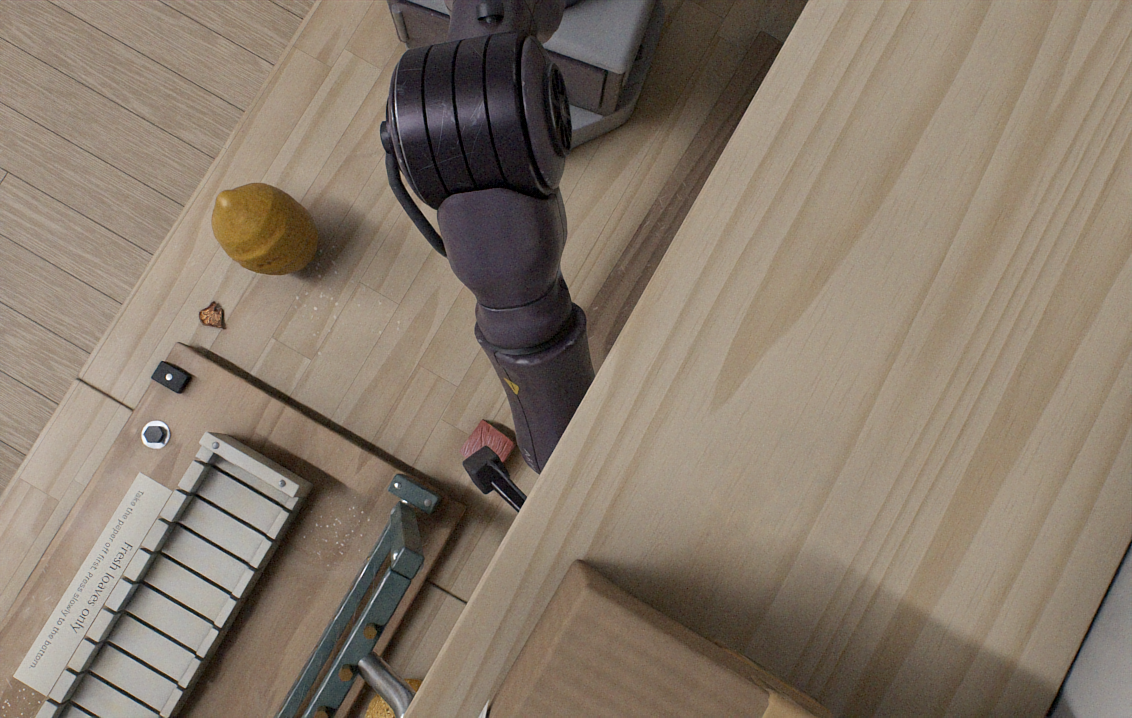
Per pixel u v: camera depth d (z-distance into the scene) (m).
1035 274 0.392
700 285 0.388
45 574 0.831
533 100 0.392
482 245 0.421
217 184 0.896
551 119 0.401
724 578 0.375
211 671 0.825
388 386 0.879
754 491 0.379
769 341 0.386
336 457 0.849
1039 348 0.389
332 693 0.577
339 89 0.910
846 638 0.374
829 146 0.396
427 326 0.887
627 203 0.905
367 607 0.583
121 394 0.872
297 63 0.911
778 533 0.377
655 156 0.911
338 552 0.840
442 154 0.399
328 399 0.876
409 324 0.886
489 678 0.368
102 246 1.753
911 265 0.391
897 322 0.388
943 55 0.402
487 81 0.389
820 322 0.387
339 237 0.894
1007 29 0.404
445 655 0.369
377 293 0.889
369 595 0.836
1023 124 0.399
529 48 0.398
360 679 0.828
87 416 0.869
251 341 0.880
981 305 0.390
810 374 0.385
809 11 0.402
